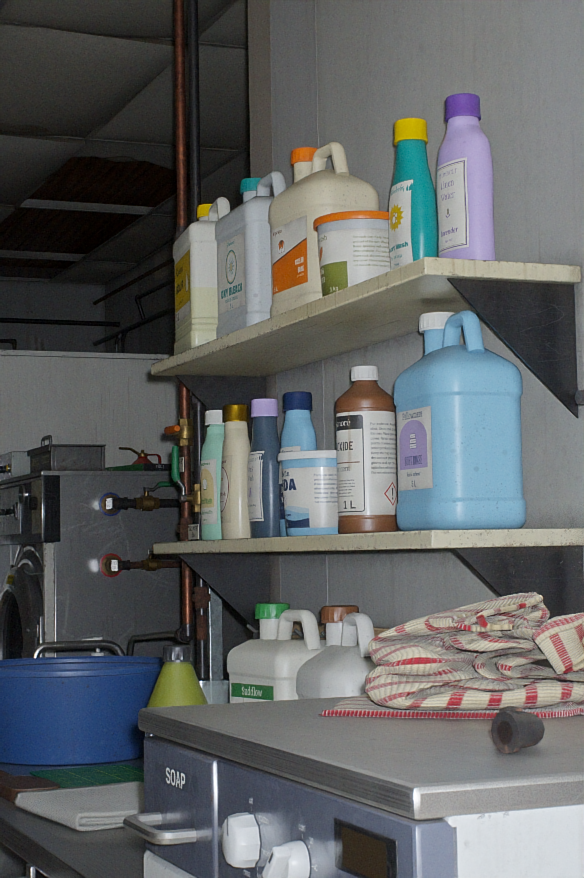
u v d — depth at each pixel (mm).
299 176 2591
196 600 3257
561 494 2088
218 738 1342
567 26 2087
